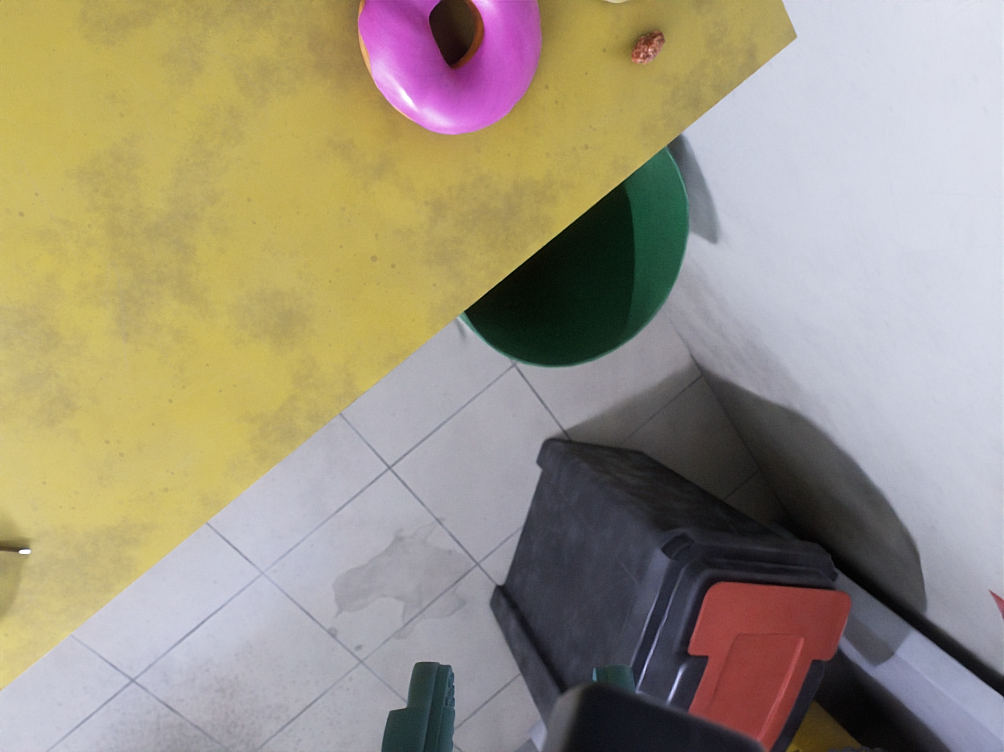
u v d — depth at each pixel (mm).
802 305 1056
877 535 1425
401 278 576
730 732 111
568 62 565
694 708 1159
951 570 1255
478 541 1575
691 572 1144
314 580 1487
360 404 1408
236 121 510
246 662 1496
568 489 1437
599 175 599
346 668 1570
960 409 910
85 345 523
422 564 1551
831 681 1918
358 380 589
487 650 1666
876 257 842
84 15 467
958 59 585
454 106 512
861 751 1590
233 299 543
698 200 1097
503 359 1468
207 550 1403
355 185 545
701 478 1703
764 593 1144
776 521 1811
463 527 1554
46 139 480
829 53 692
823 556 1239
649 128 600
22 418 525
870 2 617
